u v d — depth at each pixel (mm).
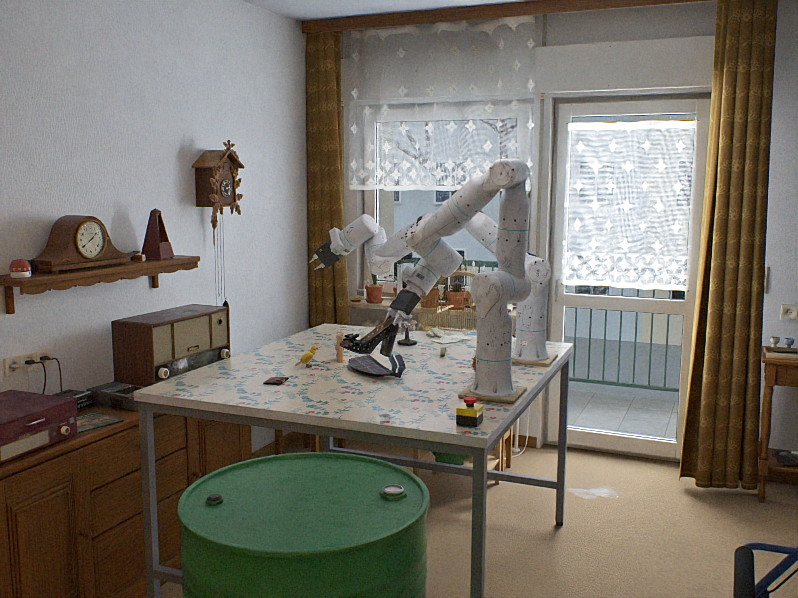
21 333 3007
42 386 3115
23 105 2951
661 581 3230
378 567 1657
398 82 4718
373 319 5181
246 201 4318
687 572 3306
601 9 4248
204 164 3841
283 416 2554
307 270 4978
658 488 4212
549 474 4405
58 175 3122
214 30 3968
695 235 4352
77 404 3005
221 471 2023
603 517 3844
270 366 3166
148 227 3497
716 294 3971
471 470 3877
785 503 4023
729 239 3929
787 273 4156
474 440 2312
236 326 4305
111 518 2875
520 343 3257
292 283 4820
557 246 4668
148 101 3564
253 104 4321
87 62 3222
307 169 4870
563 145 4576
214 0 3953
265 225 4505
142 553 3042
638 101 4379
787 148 4079
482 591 2393
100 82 3293
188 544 1715
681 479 4341
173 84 3711
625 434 4671
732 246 3928
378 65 4876
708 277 4098
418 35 4702
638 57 4264
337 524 1730
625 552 3482
